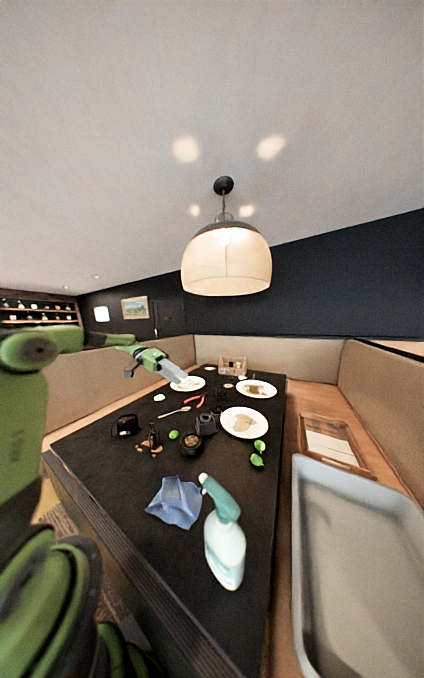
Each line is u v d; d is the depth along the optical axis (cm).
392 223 126.0
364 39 45.5
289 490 64.6
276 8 40.6
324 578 42.3
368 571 43.3
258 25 42.9
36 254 178.3
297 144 72.4
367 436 92.7
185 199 103.4
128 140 69.2
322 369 164.8
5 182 87.9
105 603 56.7
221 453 58.3
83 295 420.5
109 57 47.5
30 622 15.4
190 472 51.2
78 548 24.6
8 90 53.6
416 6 40.8
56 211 111.4
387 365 82.5
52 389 99.5
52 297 401.1
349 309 151.2
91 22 41.9
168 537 35.9
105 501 43.5
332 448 83.5
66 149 72.1
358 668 31.4
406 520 51.2
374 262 135.9
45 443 93.4
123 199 102.1
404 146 74.4
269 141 70.9
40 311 382.7
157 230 137.5
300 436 92.1
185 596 28.1
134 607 34.8
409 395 65.7
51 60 47.7
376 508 56.9
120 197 100.4
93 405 122.1
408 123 65.5
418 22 43.0
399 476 69.0
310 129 66.8
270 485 46.6
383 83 54.1
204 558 32.6
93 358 119.7
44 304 388.5
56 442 65.7
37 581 16.6
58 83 52.3
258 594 28.2
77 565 21.7
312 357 167.0
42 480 19.2
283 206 112.0
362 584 41.2
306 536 50.6
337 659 32.3
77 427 107.3
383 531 51.3
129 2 39.4
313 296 163.4
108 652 27.6
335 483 62.9
